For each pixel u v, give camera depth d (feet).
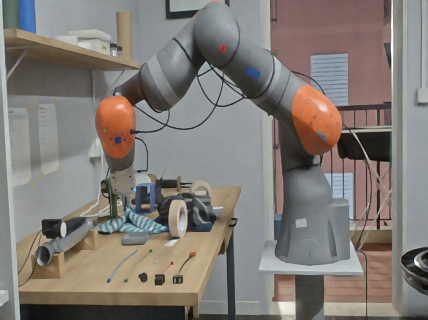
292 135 5.114
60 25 6.402
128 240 4.885
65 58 5.694
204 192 7.643
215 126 10.076
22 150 5.375
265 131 9.942
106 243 4.995
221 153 10.102
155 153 10.293
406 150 9.596
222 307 10.328
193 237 5.074
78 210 6.719
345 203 5.207
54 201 6.138
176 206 4.986
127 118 4.742
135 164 9.711
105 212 6.410
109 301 3.678
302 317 5.345
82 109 7.084
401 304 9.913
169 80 4.635
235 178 10.103
